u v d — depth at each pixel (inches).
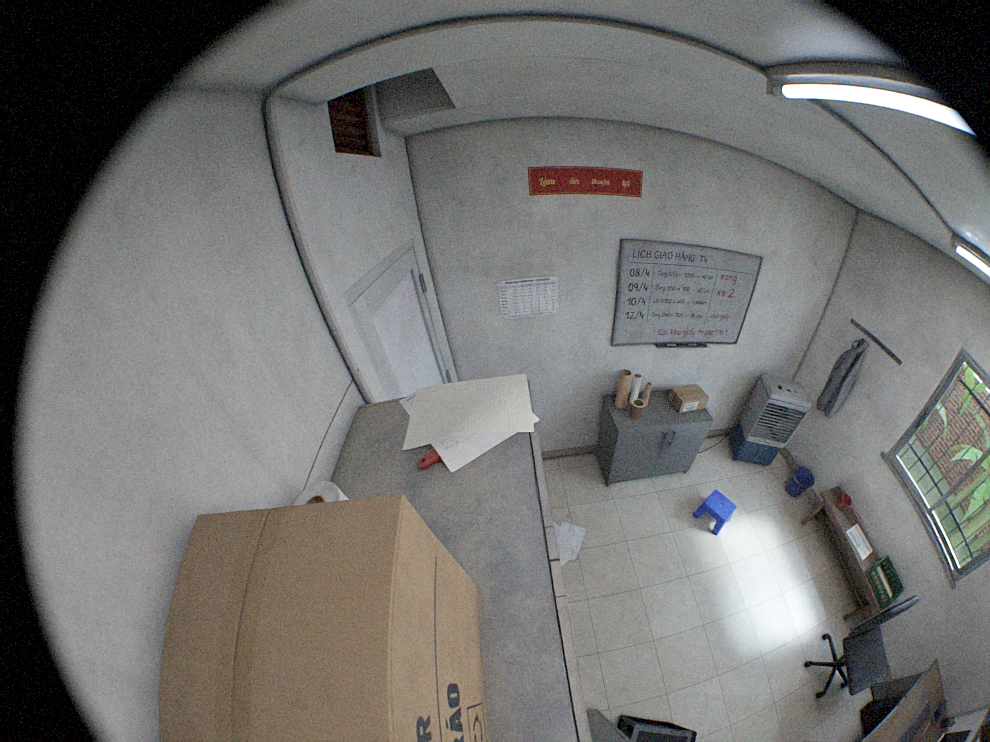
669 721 55.93
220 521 7.69
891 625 48.22
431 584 9.43
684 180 45.64
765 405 84.38
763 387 86.33
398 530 7.79
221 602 5.70
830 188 37.02
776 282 65.36
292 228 14.01
